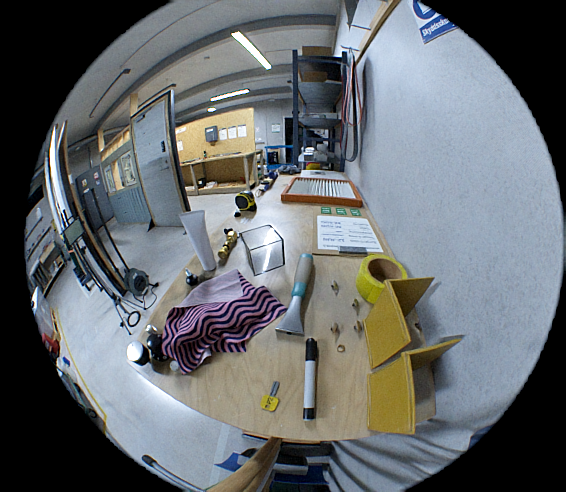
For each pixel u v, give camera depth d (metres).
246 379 0.192
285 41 1.251
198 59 1.271
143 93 1.490
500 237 0.091
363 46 0.346
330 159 1.543
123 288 1.208
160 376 0.160
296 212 0.643
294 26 0.727
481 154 0.103
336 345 0.241
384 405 0.113
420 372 0.169
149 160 1.756
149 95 1.744
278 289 0.345
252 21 0.634
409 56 0.153
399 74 0.240
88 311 0.806
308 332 0.264
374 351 0.204
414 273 0.313
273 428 0.128
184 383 0.165
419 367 0.166
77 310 0.700
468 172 0.142
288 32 0.991
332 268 0.394
